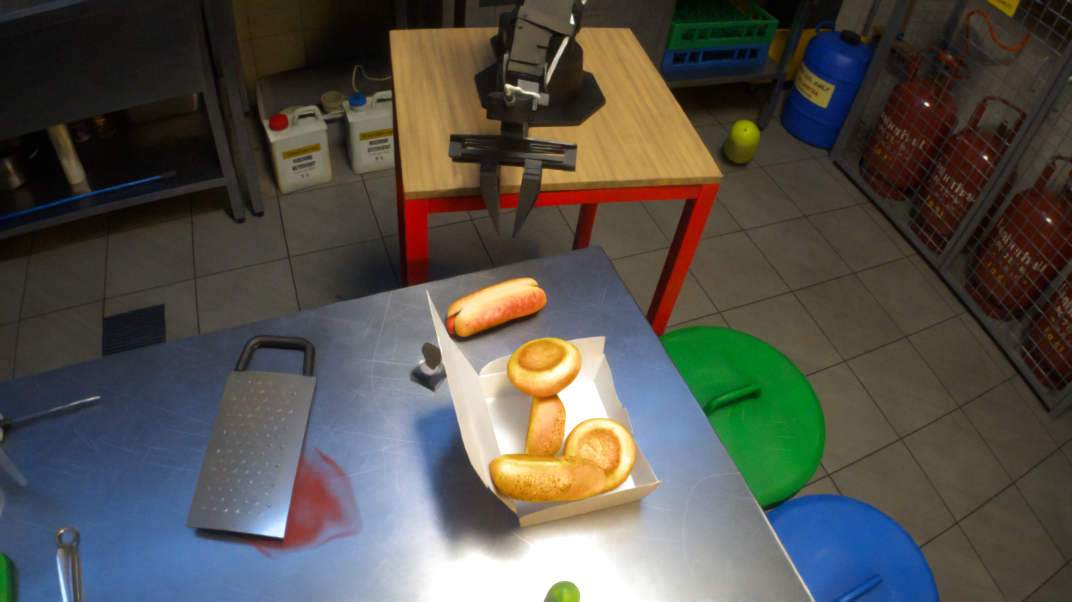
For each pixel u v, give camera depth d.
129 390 0.686
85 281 1.876
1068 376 1.869
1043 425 1.856
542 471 0.529
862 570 0.931
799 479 1.043
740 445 1.070
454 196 0.922
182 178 1.929
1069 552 1.550
